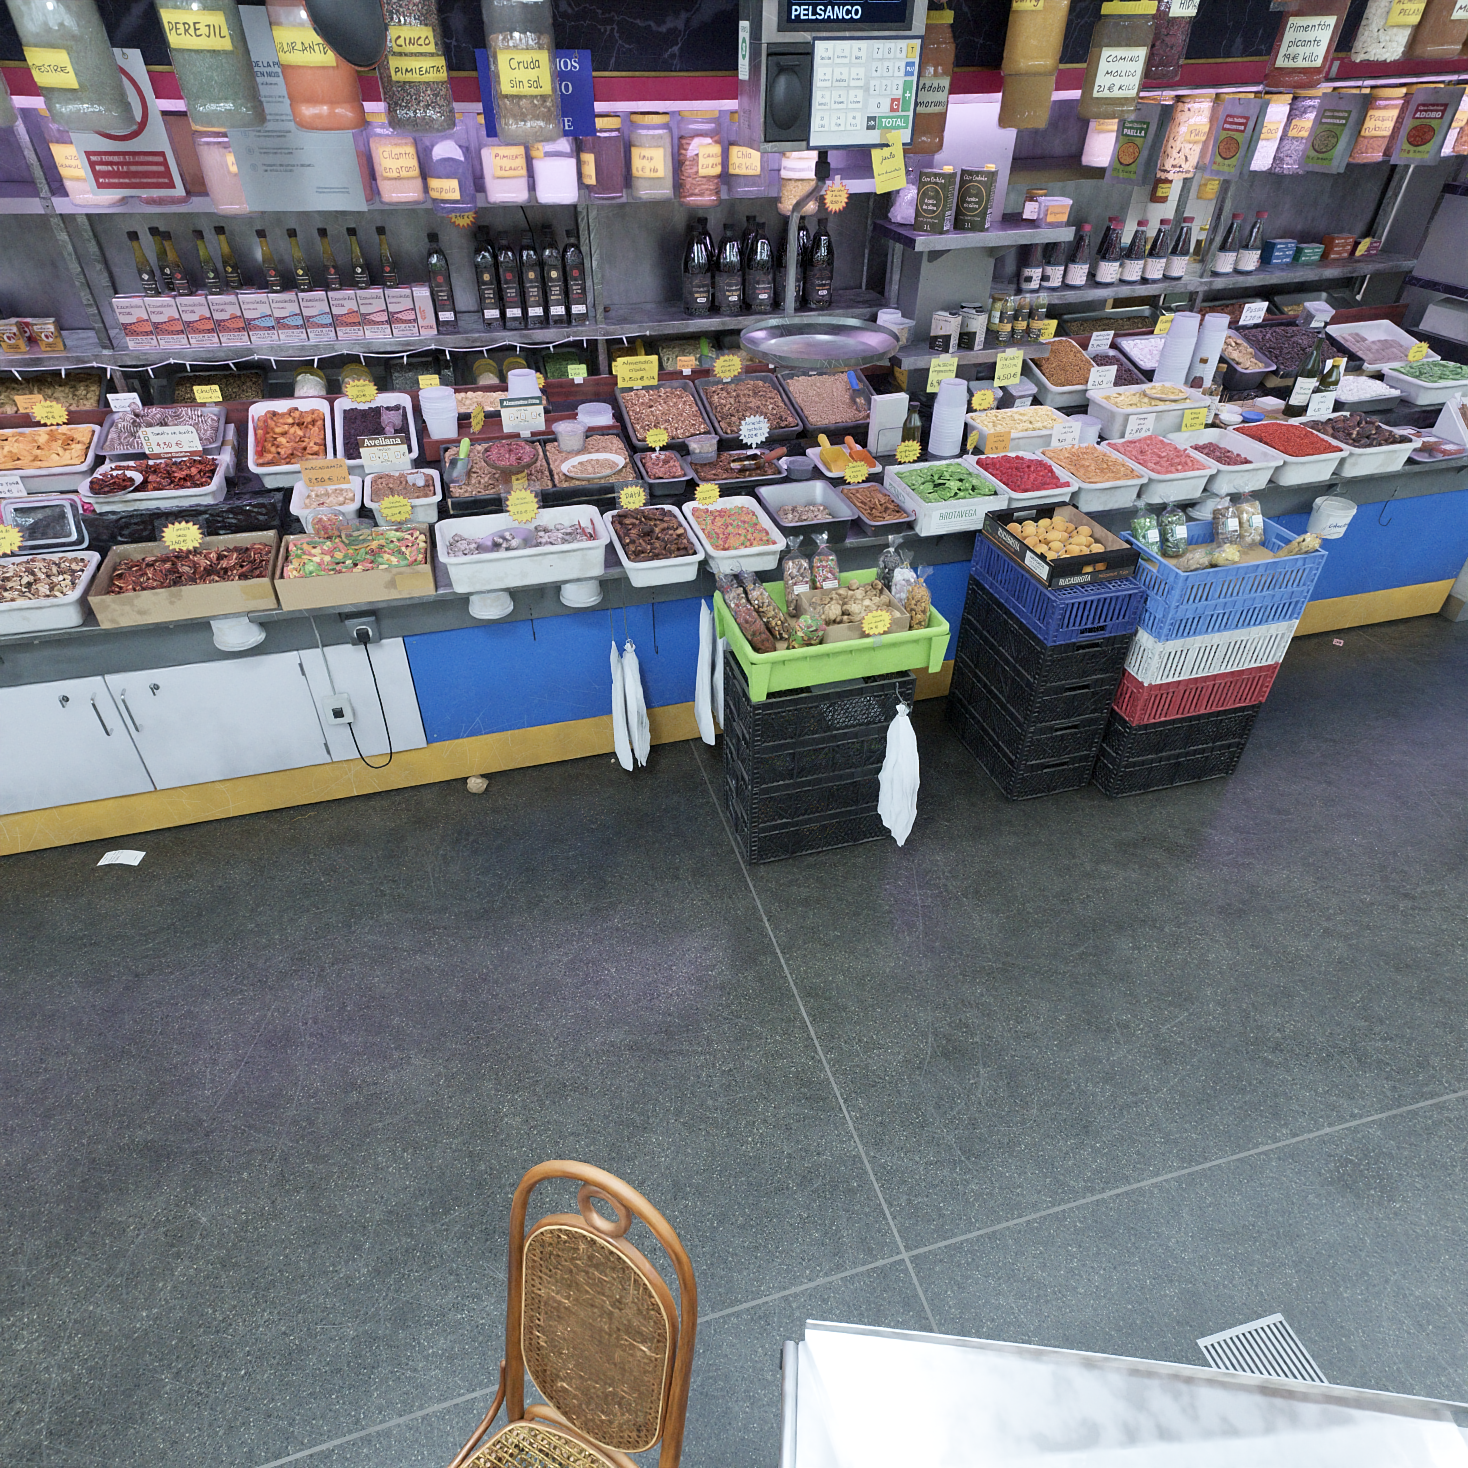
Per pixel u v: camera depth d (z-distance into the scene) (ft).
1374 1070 8.162
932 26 8.672
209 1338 6.501
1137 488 10.851
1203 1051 8.275
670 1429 4.385
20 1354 6.454
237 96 6.593
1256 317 13.659
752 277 11.799
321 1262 6.866
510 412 10.736
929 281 11.803
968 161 11.138
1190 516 11.797
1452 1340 6.568
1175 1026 8.471
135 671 9.267
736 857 10.105
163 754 9.808
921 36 7.494
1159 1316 6.625
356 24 5.759
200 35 6.338
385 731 10.371
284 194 8.459
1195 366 12.715
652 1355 4.276
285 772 10.384
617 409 11.755
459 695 10.428
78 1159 7.487
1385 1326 6.620
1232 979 8.890
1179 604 9.377
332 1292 6.711
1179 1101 7.896
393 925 9.338
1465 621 14.111
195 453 9.989
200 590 8.741
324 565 9.049
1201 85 9.922
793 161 10.262
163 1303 6.674
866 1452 3.502
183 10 6.258
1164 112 9.836
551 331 11.345
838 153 12.112
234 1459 5.985
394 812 10.653
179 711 9.588
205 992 8.713
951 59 8.832
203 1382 6.304
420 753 10.720
